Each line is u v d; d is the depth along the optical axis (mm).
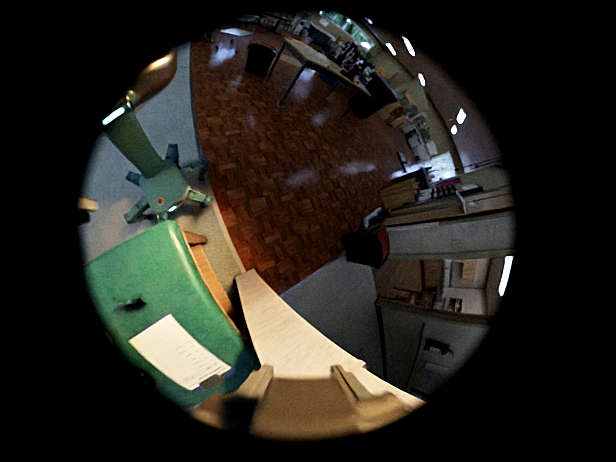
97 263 122
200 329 264
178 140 792
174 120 753
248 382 53
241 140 1099
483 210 498
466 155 2922
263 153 1202
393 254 1353
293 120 1457
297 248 1261
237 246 1000
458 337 637
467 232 615
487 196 561
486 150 1194
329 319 1348
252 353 331
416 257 1109
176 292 255
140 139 291
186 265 287
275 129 1304
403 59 2648
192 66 754
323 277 1370
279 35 1921
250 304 485
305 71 1910
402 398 54
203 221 889
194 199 680
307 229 1342
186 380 176
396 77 4418
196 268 332
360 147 2197
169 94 675
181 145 810
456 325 697
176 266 268
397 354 1624
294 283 1199
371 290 1808
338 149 1808
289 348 229
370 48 3557
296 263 1236
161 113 667
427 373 863
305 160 1450
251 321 369
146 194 498
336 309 1415
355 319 1574
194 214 857
